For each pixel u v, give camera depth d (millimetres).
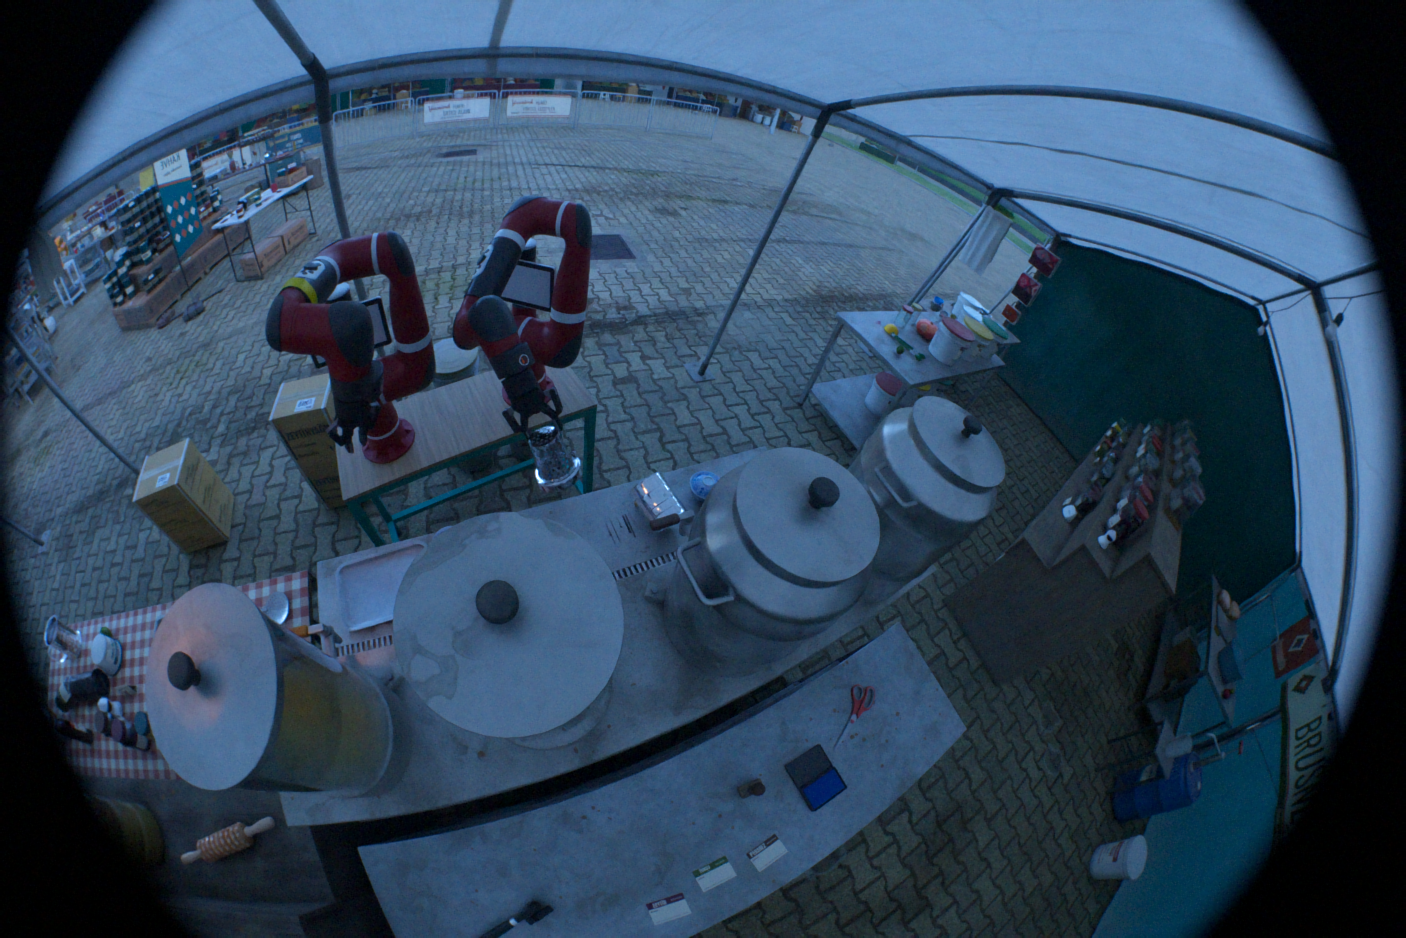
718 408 2912
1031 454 3614
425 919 407
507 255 948
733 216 5856
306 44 456
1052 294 3652
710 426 2782
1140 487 1503
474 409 1452
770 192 7583
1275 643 1029
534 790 1264
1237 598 1887
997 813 1386
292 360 2303
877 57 942
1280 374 1422
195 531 1209
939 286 6325
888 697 1001
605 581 421
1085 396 3583
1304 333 769
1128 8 219
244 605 271
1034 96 848
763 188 7701
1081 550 1451
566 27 824
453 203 4550
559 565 414
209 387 1901
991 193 2414
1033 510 3042
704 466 1515
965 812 1400
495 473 2029
